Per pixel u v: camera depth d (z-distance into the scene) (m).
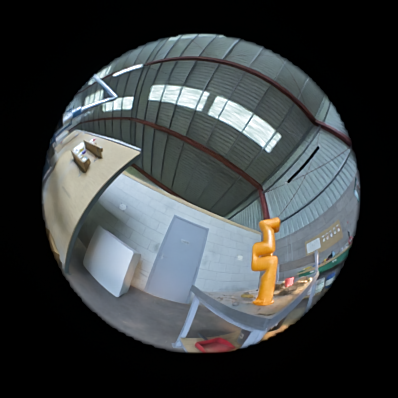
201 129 4.341
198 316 0.684
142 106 4.188
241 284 1.779
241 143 4.024
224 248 2.368
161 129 4.597
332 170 0.815
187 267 1.779
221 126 3.875
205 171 5.956
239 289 1.664
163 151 6.027
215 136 4.330
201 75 2.191
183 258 1.883
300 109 1.377
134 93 3.182
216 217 2.868
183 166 6.398
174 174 7.019
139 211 2.115
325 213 0.907
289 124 2.262
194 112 3.720
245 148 4.100
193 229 2.413
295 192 2.449
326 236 0.651
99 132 4.868
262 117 2.761
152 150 6.505
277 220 0.532
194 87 2.794
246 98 2.469
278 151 3.349
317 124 1.021
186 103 3.573
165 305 0.837
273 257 0.368
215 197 6.990
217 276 1.821
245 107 2.799
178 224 2.345
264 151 3.725
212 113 3.601
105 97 2.218
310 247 1.014
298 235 1.588
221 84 2.353
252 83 1.774
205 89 2.758
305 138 2.011
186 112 3.926
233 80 2.018
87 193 0.558
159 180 8.580
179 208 2.620
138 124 5.330
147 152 6.893
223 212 7.654
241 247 2.546
